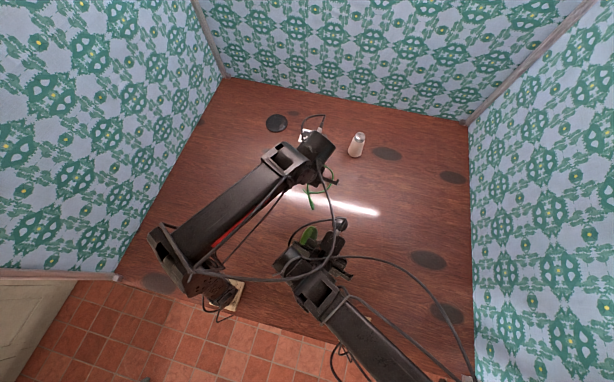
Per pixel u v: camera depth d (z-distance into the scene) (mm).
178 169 858
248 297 688
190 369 1354
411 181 848
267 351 1393
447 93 855
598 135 458
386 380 281
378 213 797
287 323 662
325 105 988
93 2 498
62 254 555
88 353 1381
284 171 362
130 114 644
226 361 1372
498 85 780
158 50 684
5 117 409
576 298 430
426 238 764
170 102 777
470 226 782
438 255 742
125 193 687
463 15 626
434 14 641
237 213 330
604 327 381
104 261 672
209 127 936
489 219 703
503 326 568
